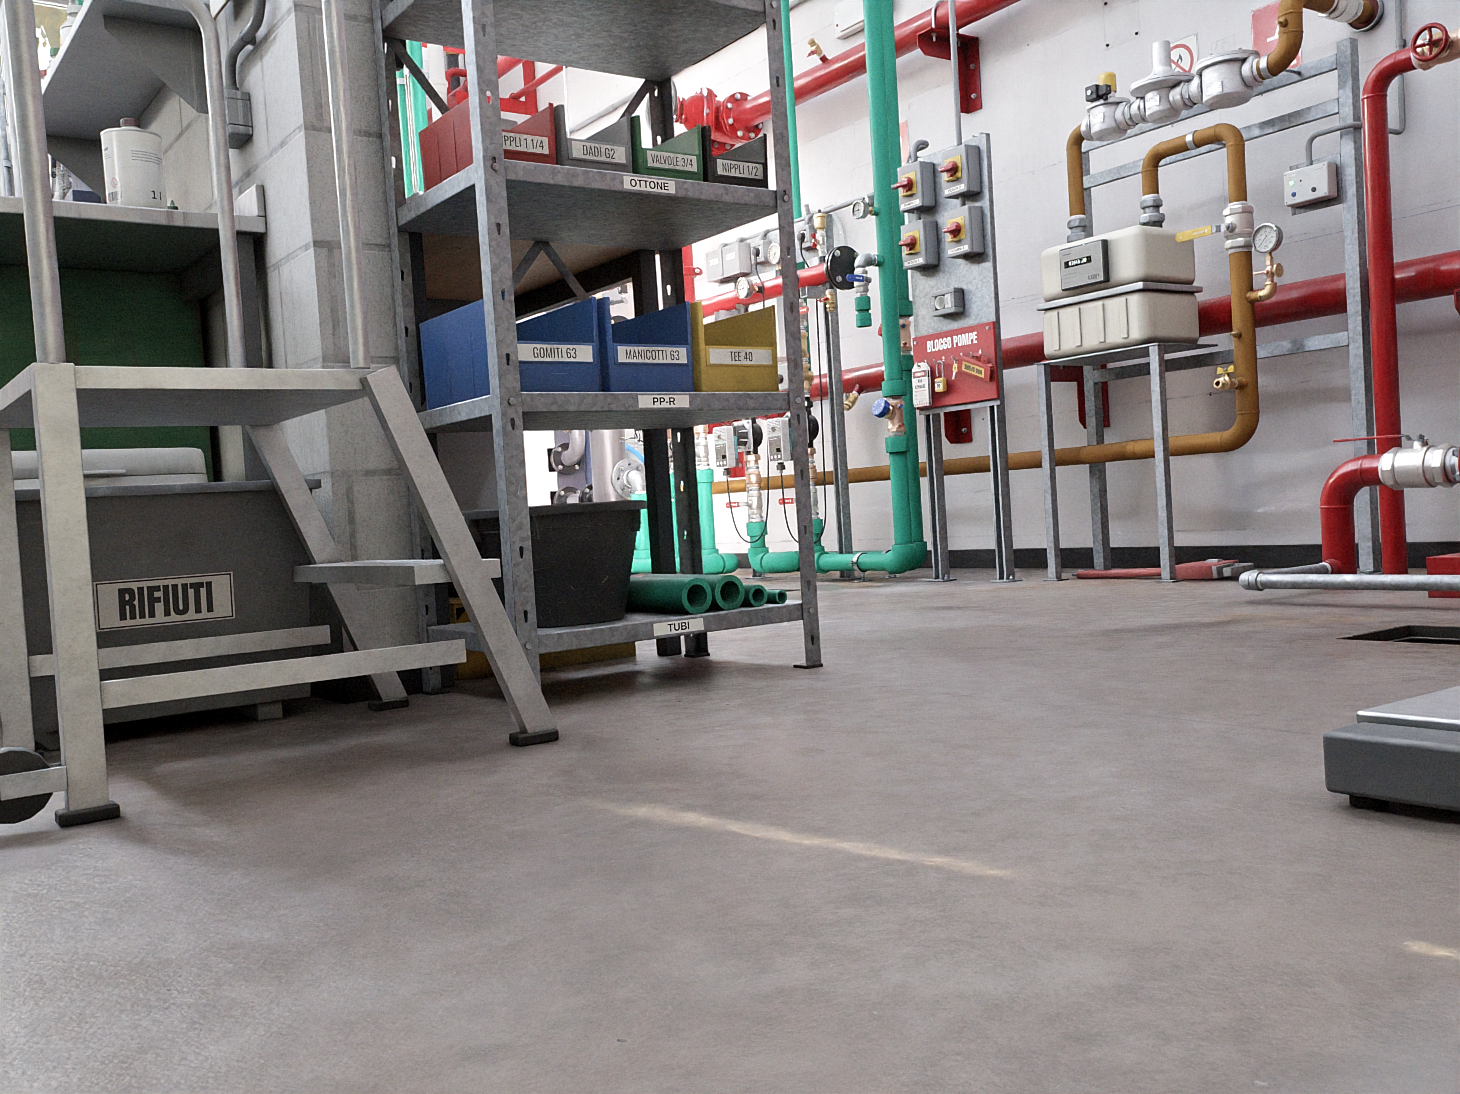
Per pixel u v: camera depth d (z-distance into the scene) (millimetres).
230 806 1480
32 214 1423
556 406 2090
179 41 2683
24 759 1409
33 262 1425
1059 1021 736
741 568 6512
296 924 1014
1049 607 3293
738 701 2025
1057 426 4850
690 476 2696
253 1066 748
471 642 2191
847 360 5780
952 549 5333
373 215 2350
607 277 2816
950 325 4434
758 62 6147
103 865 1246
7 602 1875
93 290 2722
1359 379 3665
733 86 6317
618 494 6228
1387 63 3455
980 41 5029
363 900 1067
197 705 2090
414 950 932
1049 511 4223
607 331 2178
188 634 2077
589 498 6393
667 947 901
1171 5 4349
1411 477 3108
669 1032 755
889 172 4601
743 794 1365
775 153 2346
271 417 1956
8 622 1875
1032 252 4890
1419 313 3766
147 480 2467
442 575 1711
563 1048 742
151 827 1399
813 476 5038
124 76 2945
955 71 4285
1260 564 4212
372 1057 749
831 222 4990
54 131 3302
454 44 2399
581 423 2377
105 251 2568
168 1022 827
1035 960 833
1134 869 1016
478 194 2042
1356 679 1868
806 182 5923
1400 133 3734
